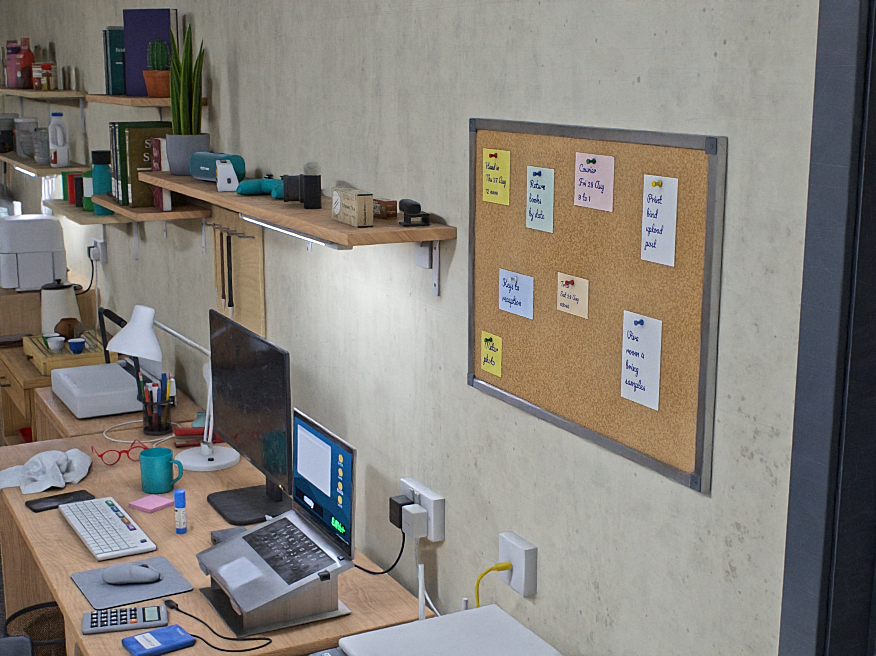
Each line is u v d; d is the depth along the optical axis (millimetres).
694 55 1633
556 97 1935
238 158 3072
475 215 2177
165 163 3517
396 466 2607
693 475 1691
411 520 2419
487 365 2188
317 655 1923
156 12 3565
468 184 2213
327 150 2777
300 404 3087
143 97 3536
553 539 2069
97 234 4995
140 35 3601
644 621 1858
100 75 4685
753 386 1593
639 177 1745
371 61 2526
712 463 1681
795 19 1465
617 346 1832
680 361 1702
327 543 2398
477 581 2126
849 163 1393
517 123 2013
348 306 2755
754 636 1637
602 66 1818
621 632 1915
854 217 1410
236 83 3289
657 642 1833
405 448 2558
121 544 2671
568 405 1967
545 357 2014
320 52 2759
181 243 3908
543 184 1968
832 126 1409
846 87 1385
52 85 4885
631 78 1759
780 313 1535
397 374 2559
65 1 5126
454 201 2266
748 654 1651
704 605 1725
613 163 1795
